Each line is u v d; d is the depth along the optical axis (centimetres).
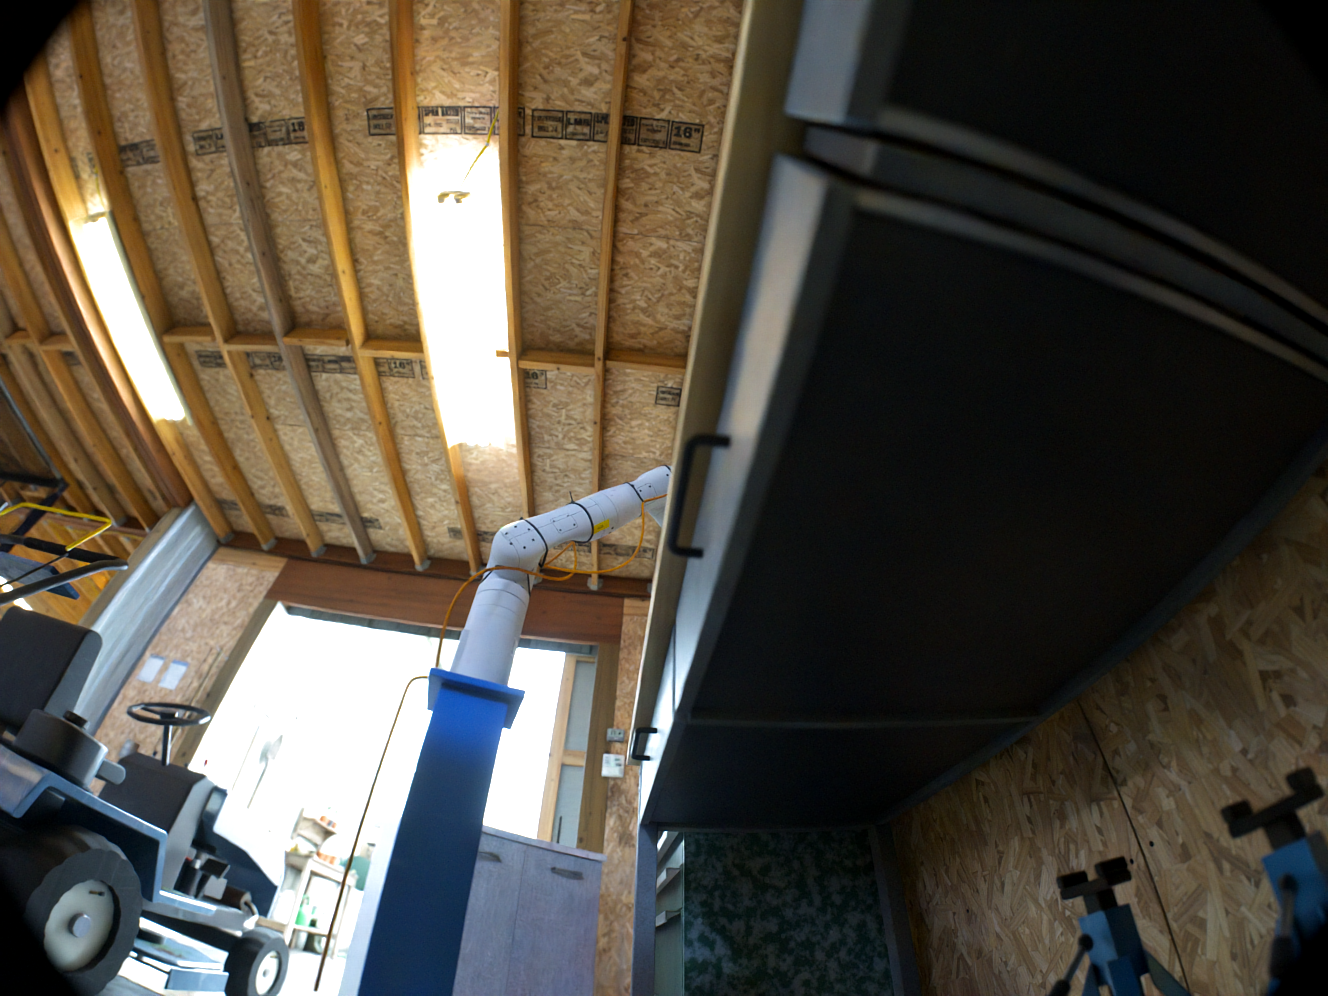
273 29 137.5
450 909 46.8
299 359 235.2
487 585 81.2
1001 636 46.0
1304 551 32.9
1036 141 18.4
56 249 165.5
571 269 215.3
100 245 163.7
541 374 251.3
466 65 157.4
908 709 56.8
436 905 46.5
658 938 121.8
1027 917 58.3
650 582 359.2
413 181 178.8
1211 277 20.7
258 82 150.4
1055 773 61.4
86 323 195.4
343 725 524.0
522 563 86.9
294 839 404.9
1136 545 37.0
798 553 37.2
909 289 23.8
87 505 311.6
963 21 15.5
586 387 256.6
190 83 144.3
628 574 358.0
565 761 280.9
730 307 38.9
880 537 36.1
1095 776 54.4
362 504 314.1
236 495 290.8
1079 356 25.6
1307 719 29.7
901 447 30.5
